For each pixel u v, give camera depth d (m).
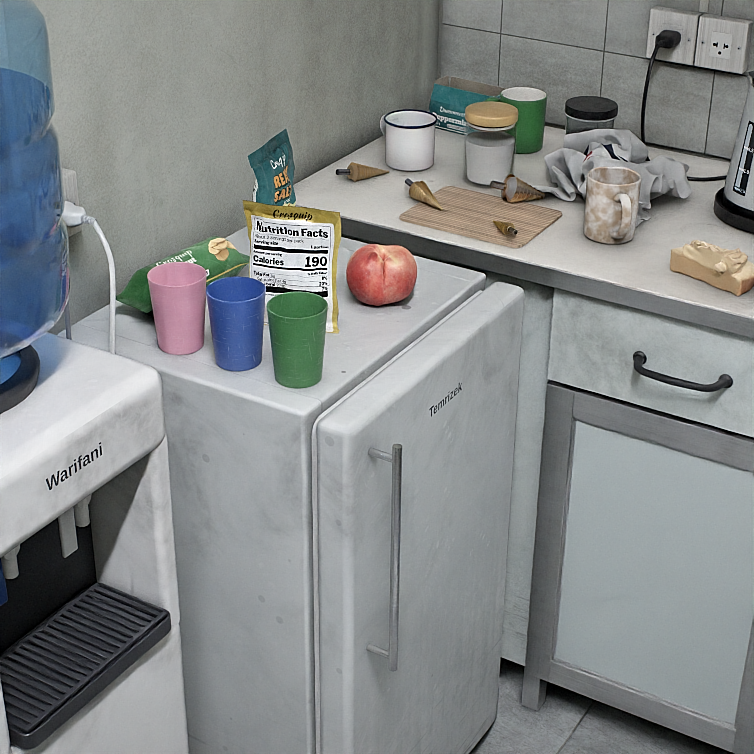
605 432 2.172
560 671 2.408
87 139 1.914
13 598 1.591
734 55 2.366
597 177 2.169
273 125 2.284
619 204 2.116
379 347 1.868
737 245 2.155
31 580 1.610
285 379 1.767
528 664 2.439
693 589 2.206
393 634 1.851
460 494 2.030
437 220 2.216
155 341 1.877
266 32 2.202
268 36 2.209
